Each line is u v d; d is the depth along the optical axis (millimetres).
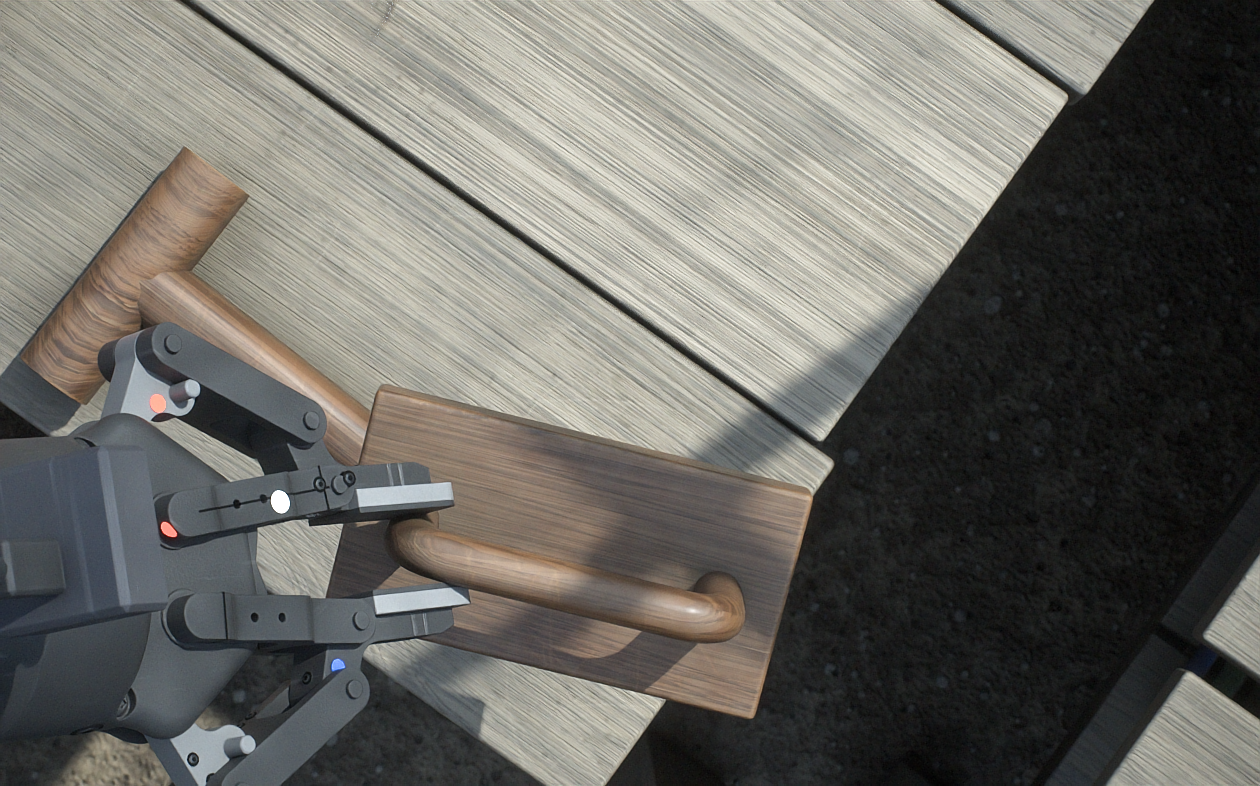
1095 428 1819
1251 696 1458
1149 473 1818
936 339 1820
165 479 764
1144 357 1820
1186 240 1822
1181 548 1816
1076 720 1671
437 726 1813
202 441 1019
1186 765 1095
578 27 1023
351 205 1021
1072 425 1819
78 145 1022
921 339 1820
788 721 1813
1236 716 1095
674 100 1022
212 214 997
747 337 1020
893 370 1820
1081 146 1824
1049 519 1817
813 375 1019
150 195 999
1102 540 1816
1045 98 1022
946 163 1022
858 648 1814
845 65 1023
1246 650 1096
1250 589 1097
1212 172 1824
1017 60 1023
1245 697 1539
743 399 1020
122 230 999
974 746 1812
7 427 1817
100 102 1022
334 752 1812
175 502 754
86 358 993
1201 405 1819
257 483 777
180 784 764
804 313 1020
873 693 1813
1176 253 1822
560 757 1015
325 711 784
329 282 1020
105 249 1000
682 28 1023
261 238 1021
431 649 1016
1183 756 1095
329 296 1020
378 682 1814
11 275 1021
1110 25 1023
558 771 1015
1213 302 1821
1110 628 1815
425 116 1022
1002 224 1823
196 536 763
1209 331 1821
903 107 1022
